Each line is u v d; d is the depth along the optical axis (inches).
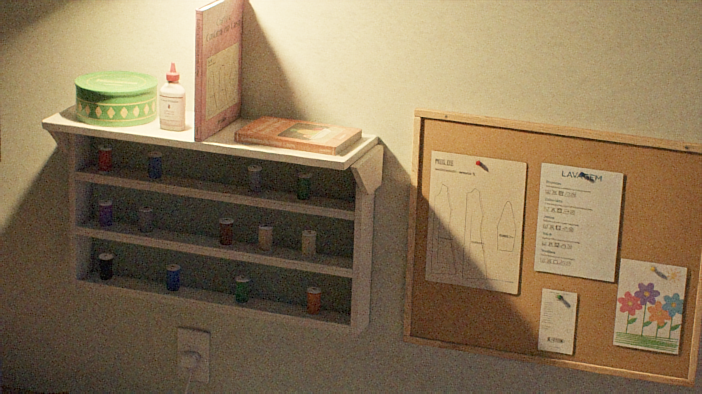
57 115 143.60
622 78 134.09
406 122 140.66
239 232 147.70
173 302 148.05
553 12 134.37
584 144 135.97
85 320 155.40
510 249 140.24
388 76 140.06
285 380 150.67
